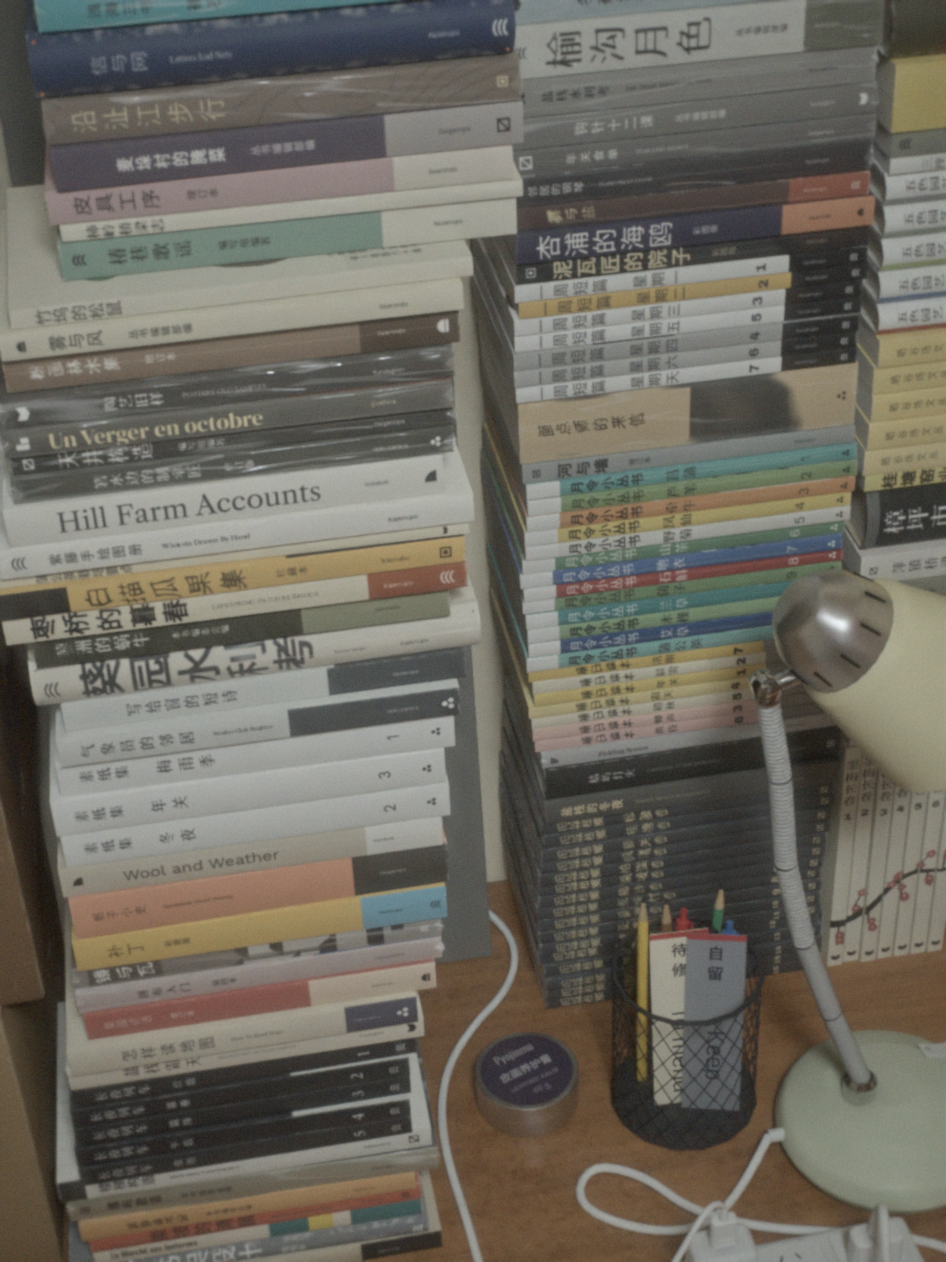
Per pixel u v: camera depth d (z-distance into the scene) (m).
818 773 1.379
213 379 0.913
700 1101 1.380
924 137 1.125
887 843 1.433
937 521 1.279
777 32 1.073
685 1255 1.215
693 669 1.313
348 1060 1.190
